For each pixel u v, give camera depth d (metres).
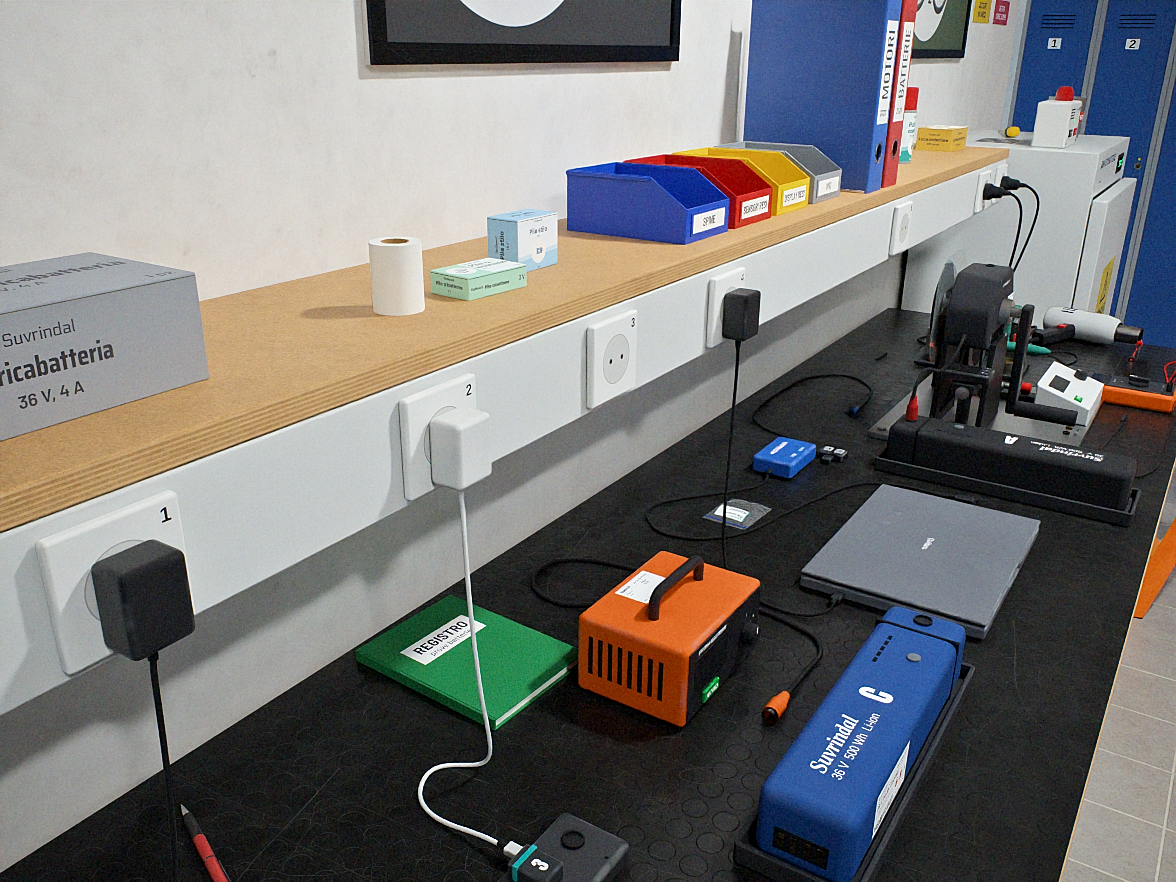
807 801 0.812
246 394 0.663
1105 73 4.183
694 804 0.916
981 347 1.698
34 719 0.853
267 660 1.067
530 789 0.932
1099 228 2.469
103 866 0.840
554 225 1.052
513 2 1.169
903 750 0.888
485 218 1.220
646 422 1.689
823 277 1.487
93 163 0.795
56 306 0.591
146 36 0.810
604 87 1.376
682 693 0.994
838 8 1.552
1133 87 4.143
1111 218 2.563
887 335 2.426
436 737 1.001
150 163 0.836
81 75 0.773
